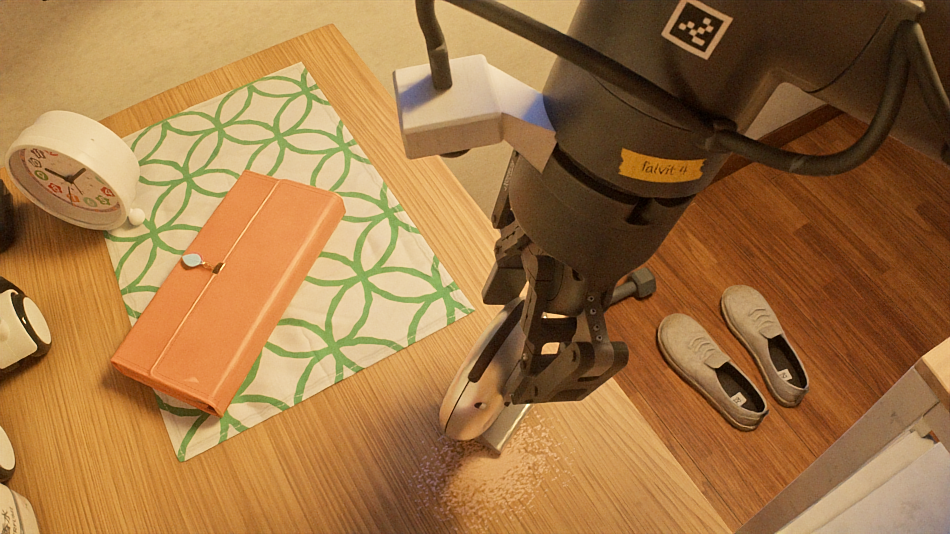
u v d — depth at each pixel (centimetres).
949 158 20.3
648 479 44.1
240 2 68.5
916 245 146.5
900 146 164.2
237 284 50.3
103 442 46.2
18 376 49.2
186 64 70.1
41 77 61.7
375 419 47.1
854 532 88.5
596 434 46.0
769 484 117.8
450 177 59.3
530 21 20.7
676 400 127.9
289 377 48.9
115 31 63.0
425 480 44.5
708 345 127.6
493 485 44.2
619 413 46.8
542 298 33.8
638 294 138.6
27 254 56.0
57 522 42.7
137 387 48.6
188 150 62.2
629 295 141.4
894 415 53.1
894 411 53.0
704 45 21.2
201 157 61.6
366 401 47.8
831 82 21.4
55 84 63.1
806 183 157.5
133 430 46.7
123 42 64.3
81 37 61.4
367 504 43.7
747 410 119.5
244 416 47.2
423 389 48.3
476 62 26.4
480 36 89.7
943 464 93.0
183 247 55.8
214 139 62.7
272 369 49.3
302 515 43.3
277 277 50.6
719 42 21.0
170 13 65.0
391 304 52.2
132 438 46.4
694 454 121.8
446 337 50.6
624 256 29.7
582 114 25.3
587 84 24.6
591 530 42.4
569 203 28.1
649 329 136.7
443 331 50.9
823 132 167.1
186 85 67.7
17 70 59.7
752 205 154.0
